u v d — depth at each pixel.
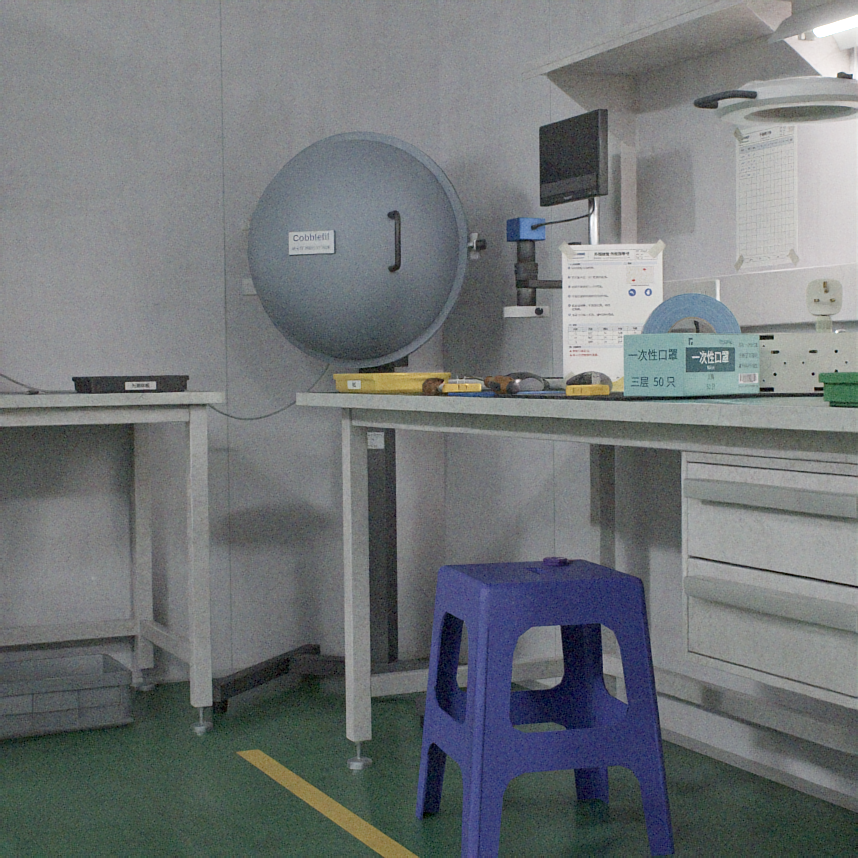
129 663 4.011
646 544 3.434
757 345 2.247
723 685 3.187
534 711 2.860
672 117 3.296
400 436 4.305
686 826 2.726
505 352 4.012
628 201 3.421
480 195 4.115
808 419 1.705
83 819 2.814
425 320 3.680
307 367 4.186
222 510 4.101
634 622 2.575
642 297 3.014
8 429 3.866
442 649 2.800
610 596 2.567
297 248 3.546
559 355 3.759
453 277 3.683
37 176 3.876
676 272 3.299
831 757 2.885
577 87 3.357
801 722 2.762
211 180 4.060
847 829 2.697
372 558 3.887
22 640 3.813
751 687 3.102
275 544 4.165
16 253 3.861
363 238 3.523
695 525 2.038
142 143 3.982
